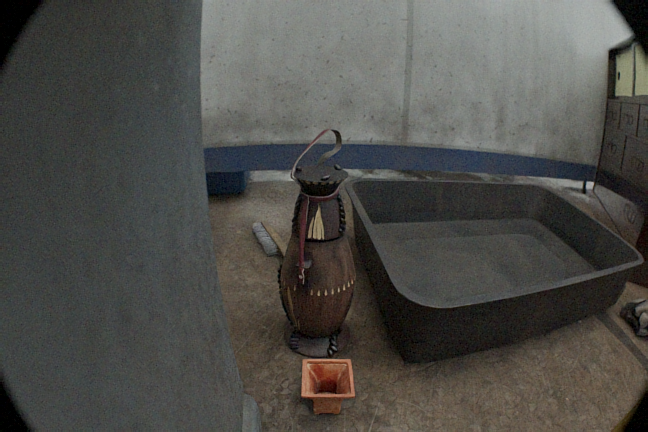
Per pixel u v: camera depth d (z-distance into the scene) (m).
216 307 0.238
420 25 0.847
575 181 1.602
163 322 0.127
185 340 0.154
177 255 0.155
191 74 0.168
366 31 0.848
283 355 0.502
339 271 0.448
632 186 0.690
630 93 0.736
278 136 0.957
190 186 0.181
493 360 0.476
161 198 0.134
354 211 0.770
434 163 1.050
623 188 0.775
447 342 0.456
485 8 0.825
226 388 0.238
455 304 0.393
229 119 0.914
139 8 0.085
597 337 0.476
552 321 0.495
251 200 1.091
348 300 0.478
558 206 0.820
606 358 0.417
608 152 0.980
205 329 0.198
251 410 0.335
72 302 0.061
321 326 0.477
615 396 0.328
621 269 0.442
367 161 1.025
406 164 1.042
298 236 0.447
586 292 0.469
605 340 0.461
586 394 0.359
